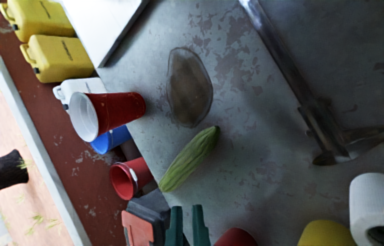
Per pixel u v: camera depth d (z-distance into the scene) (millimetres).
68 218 1407
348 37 203
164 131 383
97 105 310
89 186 1565
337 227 239
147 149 424
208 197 359
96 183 1607
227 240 308
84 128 355
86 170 1602
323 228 239
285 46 236
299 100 238
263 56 253
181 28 310
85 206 1488
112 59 420
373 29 192
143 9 343
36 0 1670
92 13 399
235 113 292
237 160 308
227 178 326
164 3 317
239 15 257
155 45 347
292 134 255
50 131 1559
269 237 308
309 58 226
